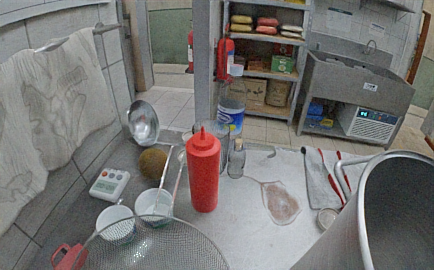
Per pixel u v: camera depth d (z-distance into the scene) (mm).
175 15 3304
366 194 173
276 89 2098
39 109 218
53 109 243
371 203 186
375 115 1591
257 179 454
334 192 398
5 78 155
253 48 2124
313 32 1827
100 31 328
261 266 289
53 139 247
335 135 1829
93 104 337
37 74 204
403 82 1449
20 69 179
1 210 157
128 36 2261
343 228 116
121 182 410
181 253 309
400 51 1580
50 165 258
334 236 127
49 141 244
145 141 559
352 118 1704
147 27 2428
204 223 361
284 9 1778
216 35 1597
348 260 91
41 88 213
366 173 120
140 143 543
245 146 500
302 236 331
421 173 140
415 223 153
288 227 349
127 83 563
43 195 306
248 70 1866
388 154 142
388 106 1469
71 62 272
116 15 436
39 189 220
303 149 550
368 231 213
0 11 145
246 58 2131
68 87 285
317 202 386
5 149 169
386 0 1175
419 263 133
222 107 479
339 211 369
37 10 213
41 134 233
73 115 298
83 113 328
